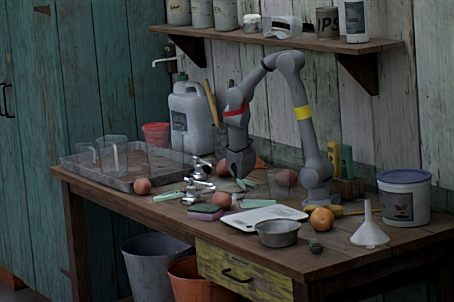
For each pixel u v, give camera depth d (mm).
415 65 3087
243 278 2956
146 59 4284
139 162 3970
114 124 4230
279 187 3461
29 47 4319
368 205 2832
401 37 3114
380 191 2974
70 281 4274
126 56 4238
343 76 3377
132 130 4272
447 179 3025
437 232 2869
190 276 3886
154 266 3897
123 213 3611
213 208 3176
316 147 3189
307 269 2672
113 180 3619
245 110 3321
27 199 4581
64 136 4129
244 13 3827
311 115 3197
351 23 3118
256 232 3010
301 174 3182
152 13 4284
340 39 3243
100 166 3961
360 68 3188
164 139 4144
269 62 3241
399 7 3105
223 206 3232
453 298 2951
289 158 3702
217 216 3166
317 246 2804
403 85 3135
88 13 4143
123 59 4232
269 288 2845
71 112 4134
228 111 3343
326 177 3195
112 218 4253
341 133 3434
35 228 4543
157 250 4161
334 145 3290
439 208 3070
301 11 3526
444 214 3019
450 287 2945
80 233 4029
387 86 3198
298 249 2831
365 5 3115
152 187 3598
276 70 3699
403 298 3265
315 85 3513
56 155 4222
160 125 4217
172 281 3734
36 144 4398
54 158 4245
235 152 3391
